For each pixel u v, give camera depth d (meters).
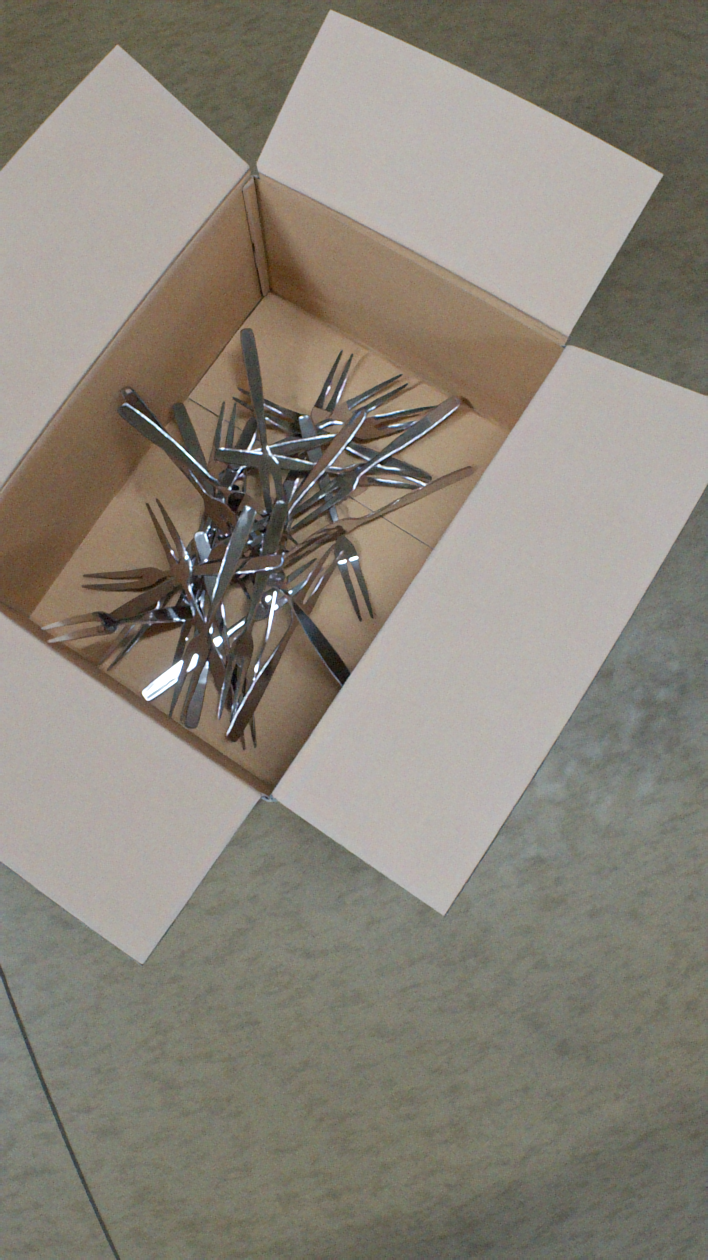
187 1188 0.586
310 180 0.531
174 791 0.470
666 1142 0.580
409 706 0.467
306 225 0.567
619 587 0.450
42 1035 0.606
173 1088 0.598
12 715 0.470
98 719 0.481
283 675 0.636
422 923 0.612
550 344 0.528
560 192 0.485
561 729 0.435
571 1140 0.583
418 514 0.652
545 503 0.481
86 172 0.495
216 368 0.676
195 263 0.558
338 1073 0.597
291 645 0.640
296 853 0.622
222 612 0.630
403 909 0.614
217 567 0.620
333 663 0.580
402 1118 0.590
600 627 0.446
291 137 0.525
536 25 0.730
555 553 0.469
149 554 0.654
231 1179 0.586
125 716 0.485
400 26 0.733
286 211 0.565
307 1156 0.588
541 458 0.492
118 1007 0.608
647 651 0.637
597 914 0.608
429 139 0.499
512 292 0.516
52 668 0.490
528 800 0.623
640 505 0.462
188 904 0.619
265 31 0.736
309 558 0.652
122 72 0.491
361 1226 0.578
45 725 0.472
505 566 0.476
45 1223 0.583
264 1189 0.584
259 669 0.638
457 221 0.511
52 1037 0.606
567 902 0.611
